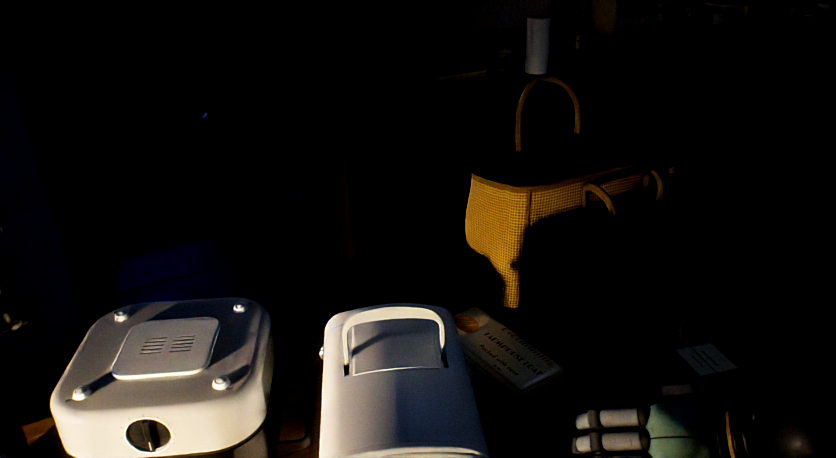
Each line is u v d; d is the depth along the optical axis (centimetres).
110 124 555.3
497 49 379.2
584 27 406.7
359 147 366.4
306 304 309.7
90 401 85.1
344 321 87.5
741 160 452.3
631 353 126.7
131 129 542.6
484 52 375.9
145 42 576.4
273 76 312.5
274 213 397.1
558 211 114.5
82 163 301.9
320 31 251.5
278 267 340.4
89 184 307.1
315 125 268.1
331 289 315.0
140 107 573.6
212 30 403.8
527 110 354.0
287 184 333.1
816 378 119.4
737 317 112.8
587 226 118.4
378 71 353.9
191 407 84.1
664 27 413.1
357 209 360.4
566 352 127.3
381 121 366.0
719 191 413.7
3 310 66.2
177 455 86.3
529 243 116.1
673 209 129.0
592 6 399.5
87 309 309.4
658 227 127.9
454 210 357.2
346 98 254.2
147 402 84.7
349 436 69.0
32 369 265.9
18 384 262.9
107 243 327.5
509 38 384.3
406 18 350.8
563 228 116.2
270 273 335.3
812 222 373.8
